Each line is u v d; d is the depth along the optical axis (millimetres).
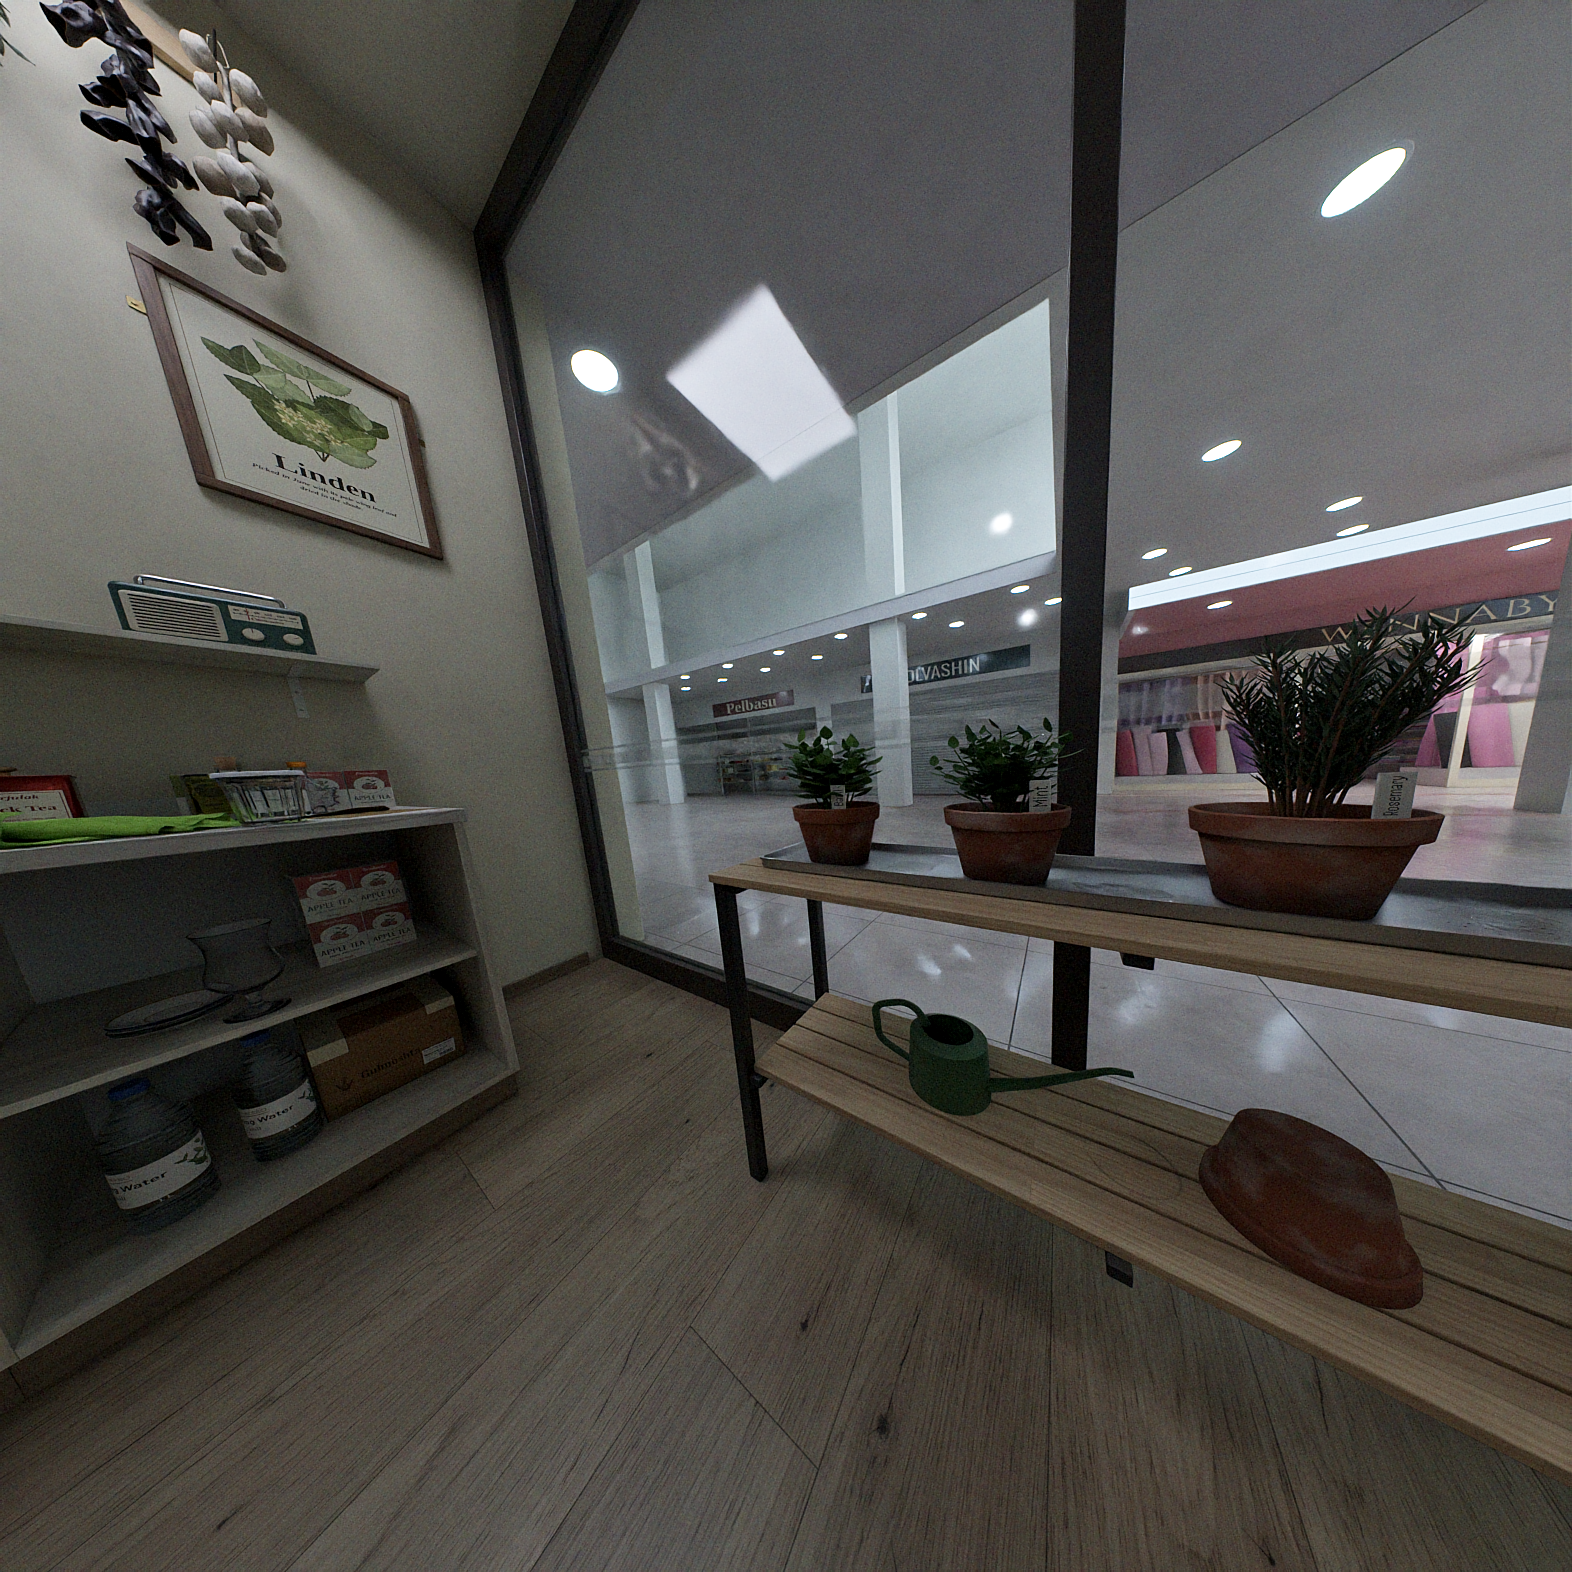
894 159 1115
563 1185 711
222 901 863
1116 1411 436
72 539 735
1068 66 979
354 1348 517
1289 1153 392
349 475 1012
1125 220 1270
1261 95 1039
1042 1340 491
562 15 879
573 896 1507
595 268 1318
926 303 1470
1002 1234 603
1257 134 1105
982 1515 380
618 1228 638
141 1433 456
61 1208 607
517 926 1353
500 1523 389
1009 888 435
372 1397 474
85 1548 388
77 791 682
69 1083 501
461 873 810
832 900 494
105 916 757
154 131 737
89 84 705
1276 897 351
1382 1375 309
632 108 998
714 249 1287
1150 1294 527
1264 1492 384
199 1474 427
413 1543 381
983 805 492
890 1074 635
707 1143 776
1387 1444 406
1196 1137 506
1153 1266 384
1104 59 472
